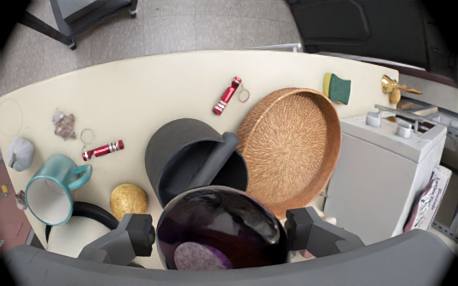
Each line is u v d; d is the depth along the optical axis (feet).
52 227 0.956
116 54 3.290
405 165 1.211
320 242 0.313
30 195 0.724
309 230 0.330
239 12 3.956
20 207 0.761
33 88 0.783
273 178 1.680
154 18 3.338
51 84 0.834
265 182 1.652
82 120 0.984
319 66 1.544
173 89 1.158
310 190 1.848
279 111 1.495
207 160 1.013
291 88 1.404
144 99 1.107
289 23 4.515
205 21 3.758
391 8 2.274
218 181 1.341
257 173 1.589
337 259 0.209
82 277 0.173
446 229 1.805
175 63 1.111
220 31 3.958
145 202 1.223
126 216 0.342
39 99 0.822
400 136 1.310
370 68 1.862
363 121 1.702
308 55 1.467
